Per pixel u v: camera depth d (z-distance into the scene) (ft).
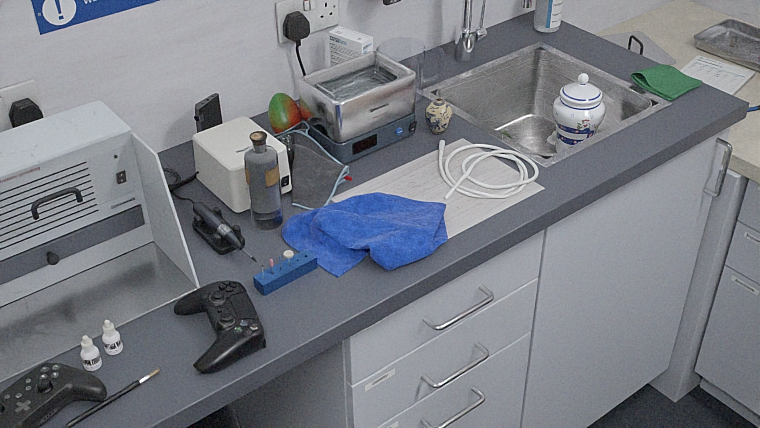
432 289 4.692
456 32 6.428
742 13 8.056
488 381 5.721
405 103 5.510
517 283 5.365
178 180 5.316
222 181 5.019
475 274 5.029
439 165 5.397
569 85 6.017
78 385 3.889
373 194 5.054
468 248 4.792
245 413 6.551
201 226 4.903
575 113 5.946
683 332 7.323
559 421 6.715
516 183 5.193
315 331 4.303
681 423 7.553
